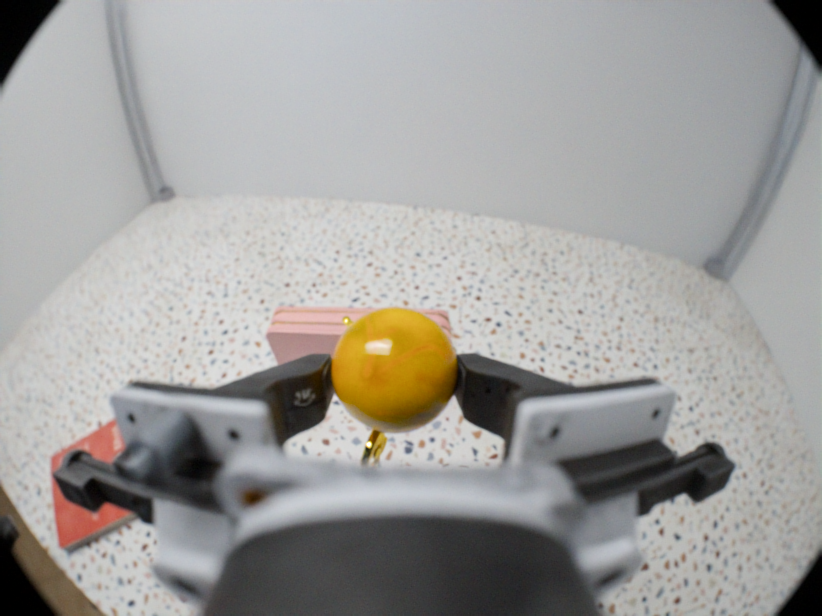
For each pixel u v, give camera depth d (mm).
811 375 299
